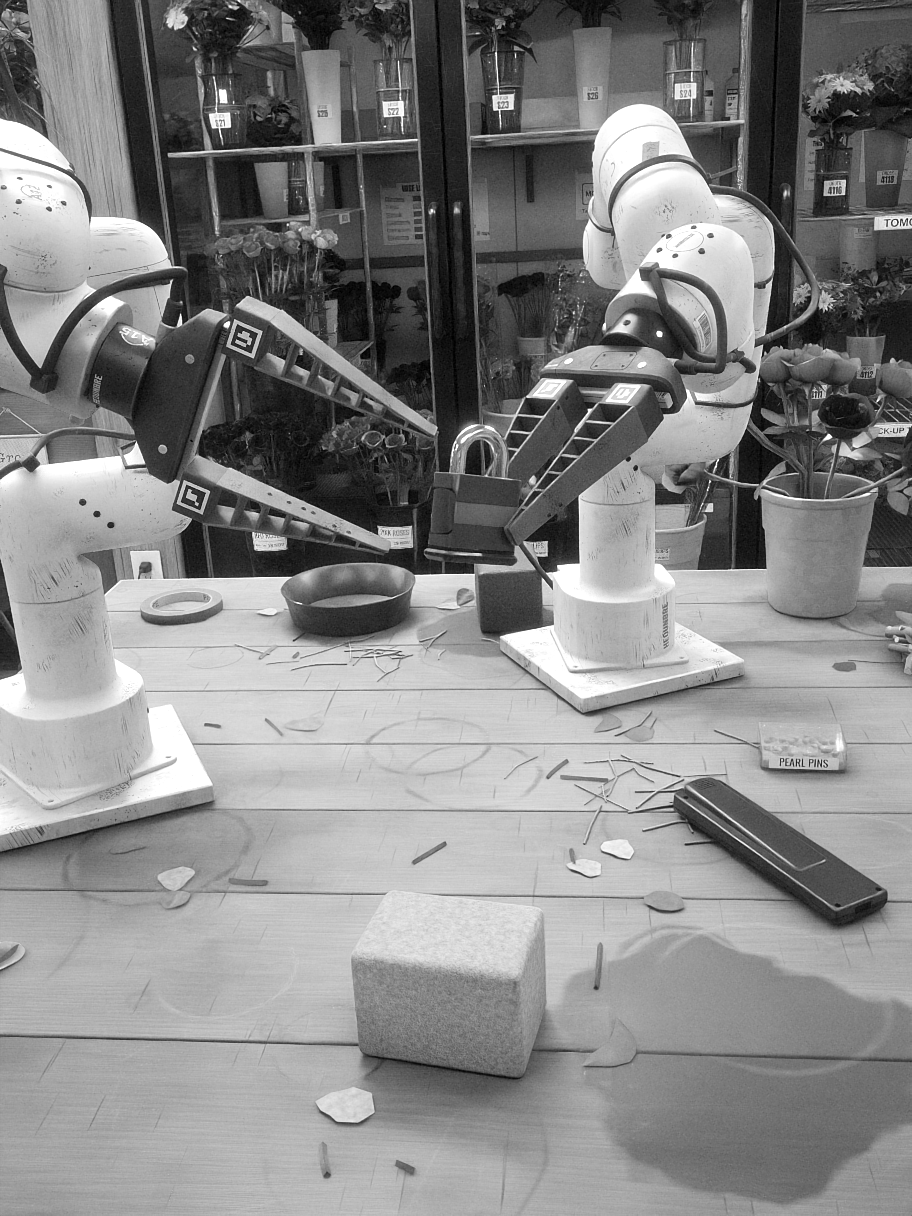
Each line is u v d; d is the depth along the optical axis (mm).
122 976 855
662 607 1265
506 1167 674
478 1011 724
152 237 975
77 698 1066
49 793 1066
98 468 1034
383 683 1320
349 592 1589
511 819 1031
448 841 1003
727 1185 655
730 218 1079
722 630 1415
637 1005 797
